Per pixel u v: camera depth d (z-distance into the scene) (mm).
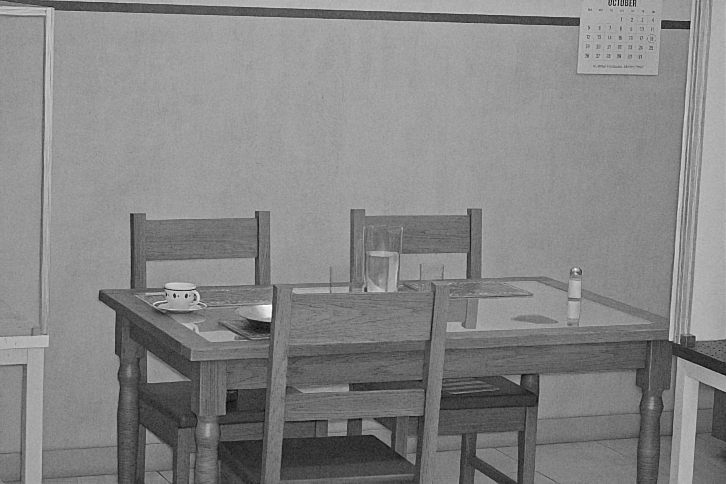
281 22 5974
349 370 4499
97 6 5734
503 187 6377
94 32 5742
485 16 6253
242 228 5301
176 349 4369
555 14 6355
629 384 6695
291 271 6117
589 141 6481
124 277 5897
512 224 6412
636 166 6570
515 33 6307
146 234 5181
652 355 4805
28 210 5745
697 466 6367
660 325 4803
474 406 5178
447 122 6257
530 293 5178
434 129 6242
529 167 6404
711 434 6457
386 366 4536
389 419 5200
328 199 6130
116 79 5791
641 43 6498
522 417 5252
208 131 5934
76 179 5789
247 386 4401
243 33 5930
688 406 4601
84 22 5725
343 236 6171
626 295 6634
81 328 5868
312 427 5007
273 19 5962
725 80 4570
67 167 5773
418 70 6187
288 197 6074
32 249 5768
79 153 5781
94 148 5797
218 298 4900
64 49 5714
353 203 6167
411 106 6197
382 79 6141
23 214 5741
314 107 6062
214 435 4367
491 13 6260
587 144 6480
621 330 4716
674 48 6559
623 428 6699
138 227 5162
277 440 4164
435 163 6263
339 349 4415
